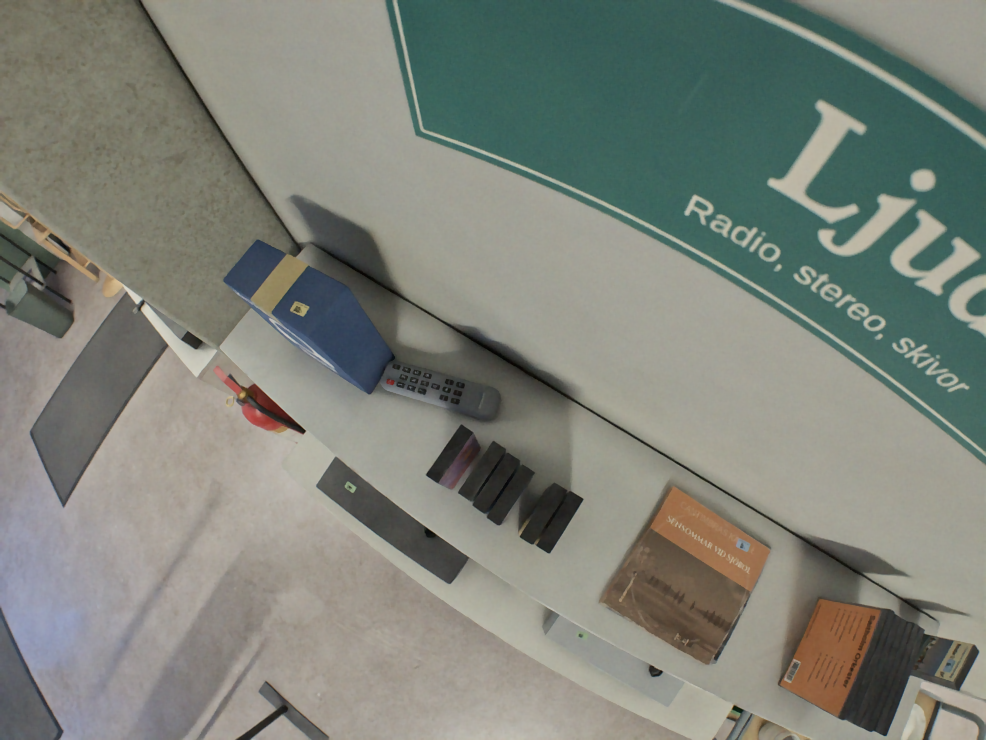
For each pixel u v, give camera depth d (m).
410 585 1.635
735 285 0.220
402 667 1.485
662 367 0.351
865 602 0.413
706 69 0.127
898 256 0.129
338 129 0.325
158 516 1.734
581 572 0.469
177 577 1.610
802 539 0.471
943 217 0.103
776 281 0.191
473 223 0.340
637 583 0.453
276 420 1.120
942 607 0.344
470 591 0.885
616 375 0.421
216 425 1.940
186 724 1.295
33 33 0.205
